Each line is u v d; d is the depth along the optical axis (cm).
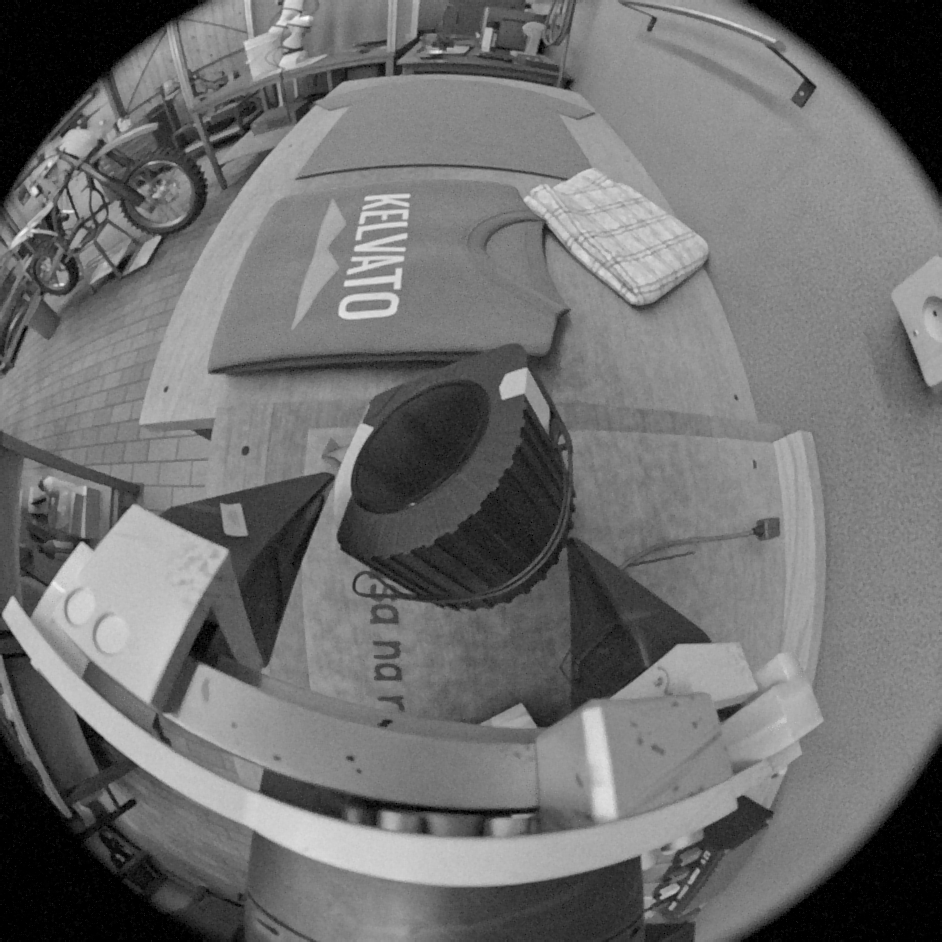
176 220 113.3
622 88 41.2
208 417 28.5
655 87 31.3
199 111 67.8
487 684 21.6
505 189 34.6
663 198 45.0
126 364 109.9
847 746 10.2
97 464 98.3
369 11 61.5
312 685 20.2
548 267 36.2
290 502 7.9
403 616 22.2
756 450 28.3
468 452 9.2
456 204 33.4
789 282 25.6
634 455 26.4
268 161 38.8
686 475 26.6
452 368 12.4
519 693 21.7
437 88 50.5
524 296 31.1
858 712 11.4
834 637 19.5
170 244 128.0
